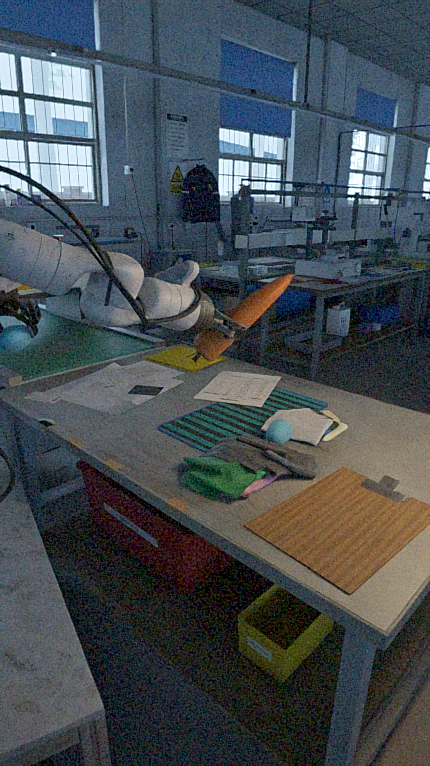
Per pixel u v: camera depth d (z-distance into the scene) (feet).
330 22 24.298
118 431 4.110
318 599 2.408
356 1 21.606
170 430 4.118
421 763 3.840
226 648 4.074
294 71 26.224
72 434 4.046
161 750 3.943
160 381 5.261
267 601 4.220
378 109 33.181
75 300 7.689
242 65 23.369
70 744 2.263
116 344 6.497
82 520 5.720
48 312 8.381
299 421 4.121
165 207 21.499
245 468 3.337
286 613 4.426
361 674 2.506
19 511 3.766
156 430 4.137
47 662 2.513
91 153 19.462
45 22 16.430
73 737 2.259
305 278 12.450
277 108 25.894
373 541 2.776
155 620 4.347
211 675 3.831
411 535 2.827
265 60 24.383
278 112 26.028
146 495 3.298
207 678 3.805
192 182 20.664
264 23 23.478
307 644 3.900
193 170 20.630
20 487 4.086
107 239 18.047
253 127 24.956
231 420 4.321
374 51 28.790
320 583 2.476
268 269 14.062
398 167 36.889
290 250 26.807
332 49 27.131
